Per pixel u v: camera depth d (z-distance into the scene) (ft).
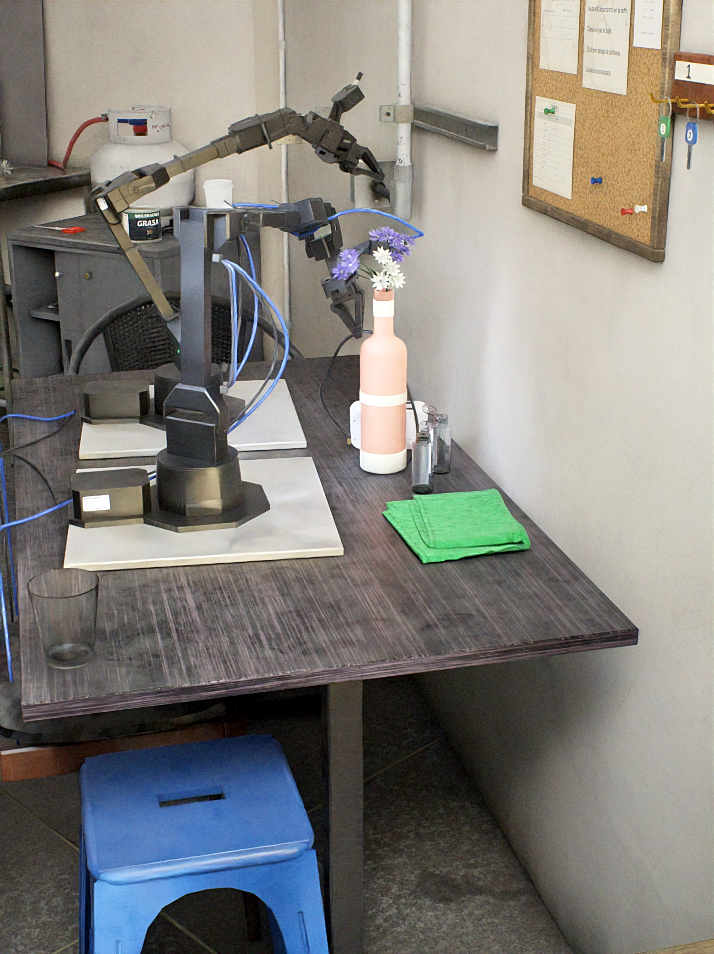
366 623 5.613
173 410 6.688
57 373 14.099
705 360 5.169
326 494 7.007
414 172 8.733
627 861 6.333
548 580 5.999
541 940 7.259
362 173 7.972
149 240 12.562
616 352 5.956
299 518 6.588
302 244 12.443
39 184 13.690
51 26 14.224
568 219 6.211
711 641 5.325
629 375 5.847
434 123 8.203
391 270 6.857
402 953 7.171
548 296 6.677
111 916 5.532
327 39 10.755
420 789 8.627
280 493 6.907
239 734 6.823
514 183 6.991
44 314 13.507
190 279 6.383
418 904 7.552
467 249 7.831
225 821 5.804
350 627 5.579
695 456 5.320
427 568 6.128
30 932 7.338
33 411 8.374
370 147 9.756
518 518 6.683
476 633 5.521
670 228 5.350
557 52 6.185
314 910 5.757
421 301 8.844
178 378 7.927
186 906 7.545
